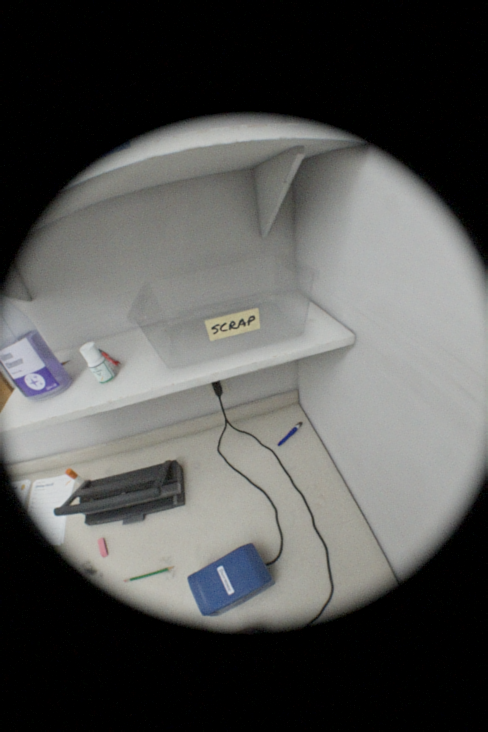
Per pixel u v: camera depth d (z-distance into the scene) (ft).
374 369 1.308
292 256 1.921
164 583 1.648
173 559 1.799
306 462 2.351
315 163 1.218
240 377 2.593
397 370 1.119
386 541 1.563
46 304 1.645
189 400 2.617
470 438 0.764
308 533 1.834
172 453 2.676
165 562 1.783
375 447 1.492
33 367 1.192
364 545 1.678
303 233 1.670
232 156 0.945
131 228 1.516
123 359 1.565
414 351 0.976
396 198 0.800
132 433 2.717
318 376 2.166
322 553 1.695
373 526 1.742
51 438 2.461
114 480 2.212
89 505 1.682
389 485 1.410
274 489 2.184
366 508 1.812
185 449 2.696
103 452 2.690
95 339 1.924
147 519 2.100
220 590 1.306
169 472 2.218
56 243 1.421
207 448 2.664
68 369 1.591
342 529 1.809
